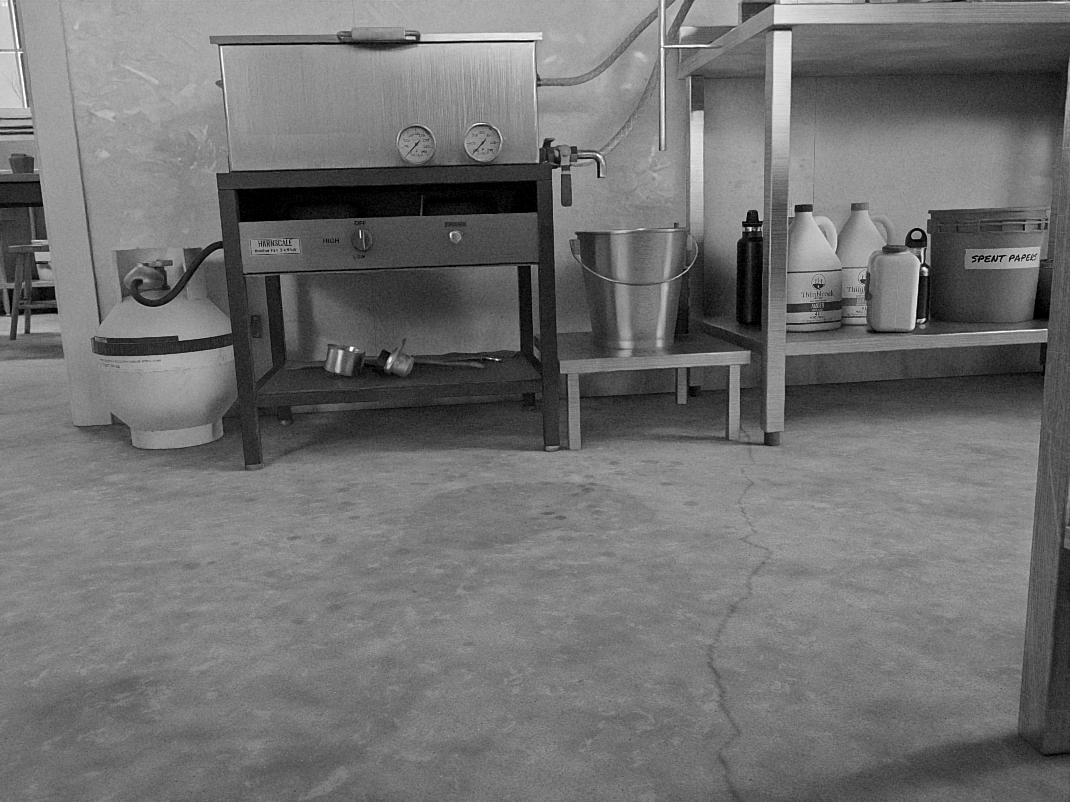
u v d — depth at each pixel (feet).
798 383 8.597
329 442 6.932
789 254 6.734
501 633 3.617
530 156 6.125
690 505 5.135
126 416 6.760
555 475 5.830
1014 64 7.650
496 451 6.490
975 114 8.312
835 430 6.774
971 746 2.755
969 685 3.106
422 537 4.758
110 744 2.922
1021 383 8.316
